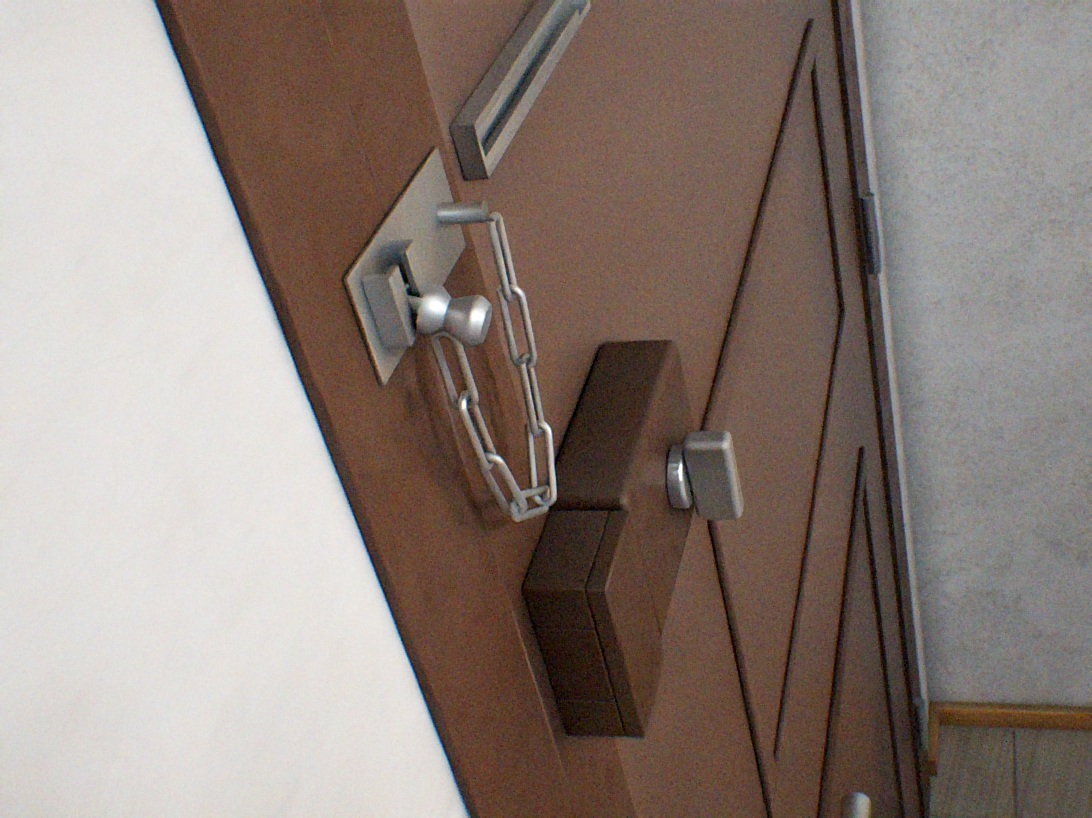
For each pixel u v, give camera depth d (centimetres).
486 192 43.9
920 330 174.7
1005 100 155.0
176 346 27.2
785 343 97.7
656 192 64.4
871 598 144.0
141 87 26.4
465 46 42.6
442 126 40.7
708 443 50.9
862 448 138.2
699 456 51.2
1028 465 183.3
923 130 159.1
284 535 30.9
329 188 32.6
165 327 26.9
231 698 28.7
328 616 32.7
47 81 23.9
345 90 33.6
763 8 93.7
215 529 28.3
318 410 32.2
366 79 34.7
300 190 31.3
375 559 34.8
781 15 100.9
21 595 22.8
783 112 100.3
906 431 184.2
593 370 53.3
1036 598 196.4
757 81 90.6
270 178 30.1
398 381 35.9
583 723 47.1
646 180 62.8
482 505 41.1
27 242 23.2
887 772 153.3
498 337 42.8
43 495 23.4
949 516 191.0
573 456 49.0
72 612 24.0
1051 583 194.2
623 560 45.1
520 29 46.9
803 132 109.3
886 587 159.0
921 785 189.7
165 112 27.1
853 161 137.9
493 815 41.1
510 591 43.0
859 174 141.2
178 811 26.8
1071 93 153.0
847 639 120.6
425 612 37.0
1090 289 166.5
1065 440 179.8
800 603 98.0
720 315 77.1
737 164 83.2
